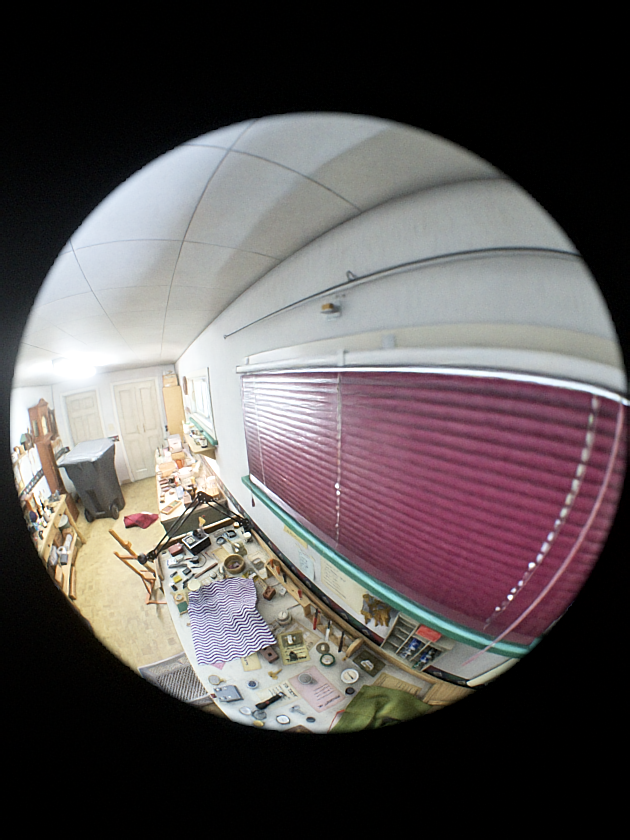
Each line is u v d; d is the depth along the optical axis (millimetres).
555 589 121
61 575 653
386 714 194
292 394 534
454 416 256
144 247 298
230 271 556
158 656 654
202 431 1489
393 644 452
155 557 800
